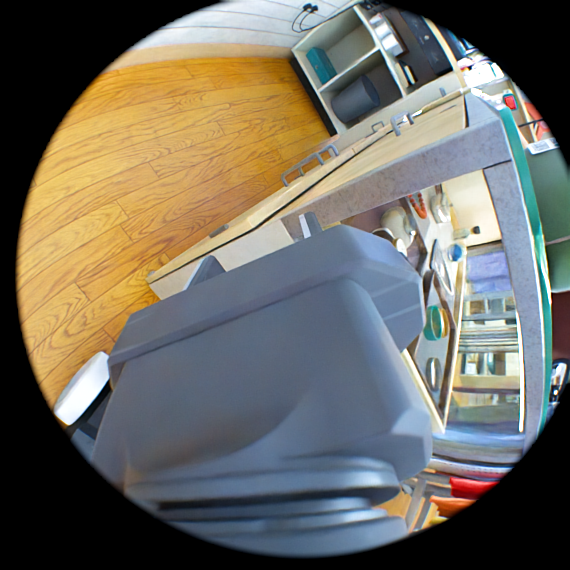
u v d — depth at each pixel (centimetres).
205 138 102.2
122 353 7.6
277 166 131.7
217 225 100.2
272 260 8.2
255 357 5.7
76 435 44.5
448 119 27.7
